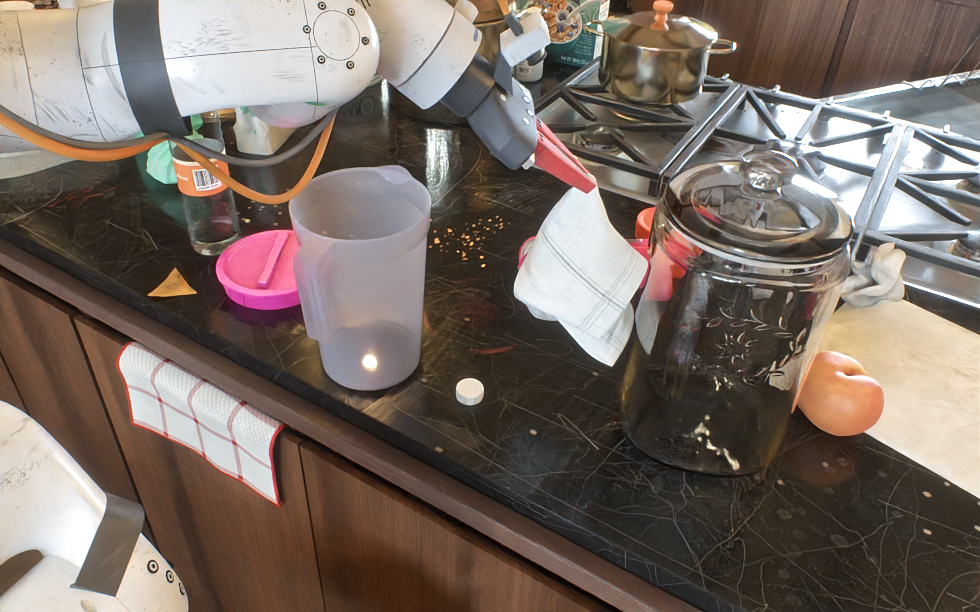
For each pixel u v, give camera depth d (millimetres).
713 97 1530
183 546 1343
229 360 944
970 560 711
